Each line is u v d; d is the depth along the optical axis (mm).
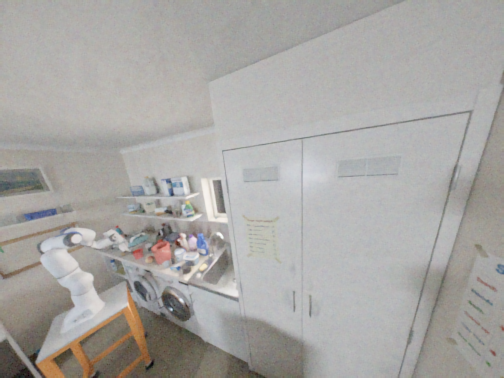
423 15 388
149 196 1786
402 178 491
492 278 388
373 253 590
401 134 462
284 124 596
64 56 465
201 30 423
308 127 555
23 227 1360
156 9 358
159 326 1613
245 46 495
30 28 373
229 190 787
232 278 1480
